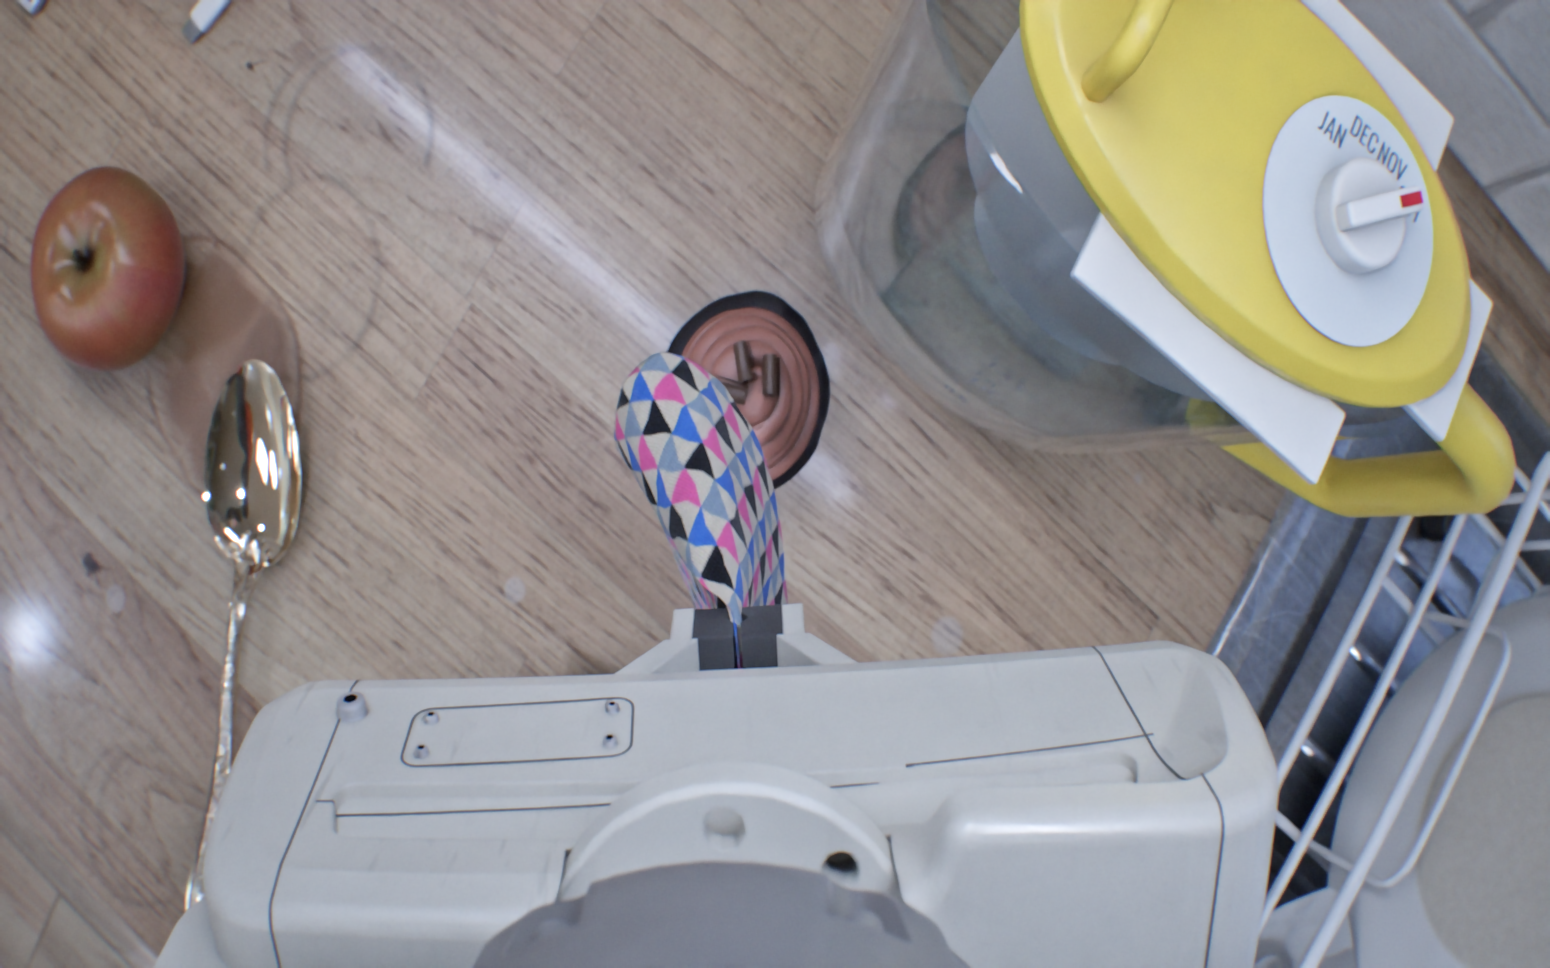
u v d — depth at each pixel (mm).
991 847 185
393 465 510
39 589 494
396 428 511
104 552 498
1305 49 275
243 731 503
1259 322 274
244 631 504
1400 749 498
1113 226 280
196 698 501
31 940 1348
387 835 210
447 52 514
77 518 497
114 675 498
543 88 517
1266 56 273
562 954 131
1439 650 513
